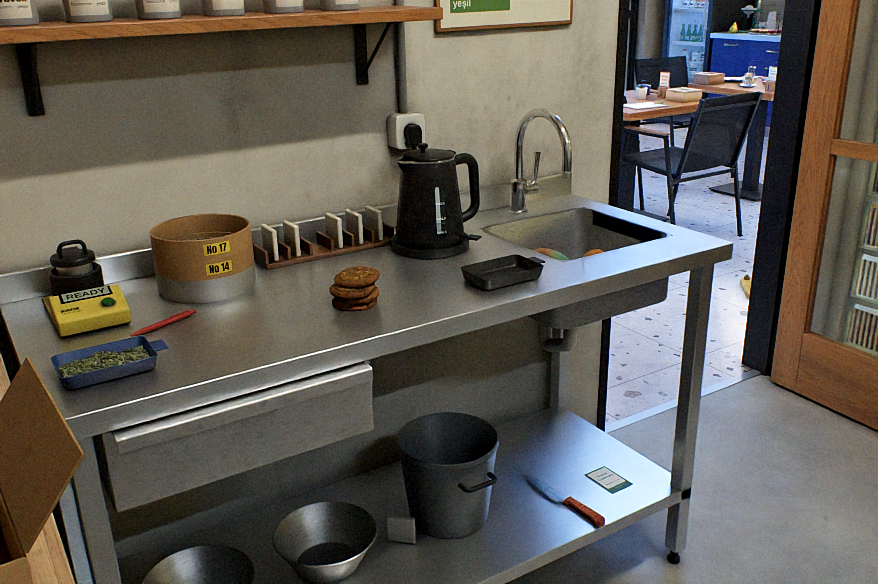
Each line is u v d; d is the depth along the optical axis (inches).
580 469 88.16
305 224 76.77
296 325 59.77
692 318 78.02
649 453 108.14
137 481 51.78
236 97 70.64
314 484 86.90
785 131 116.50
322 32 72.97
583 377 104.02
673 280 167.60
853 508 96.26
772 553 89.22
